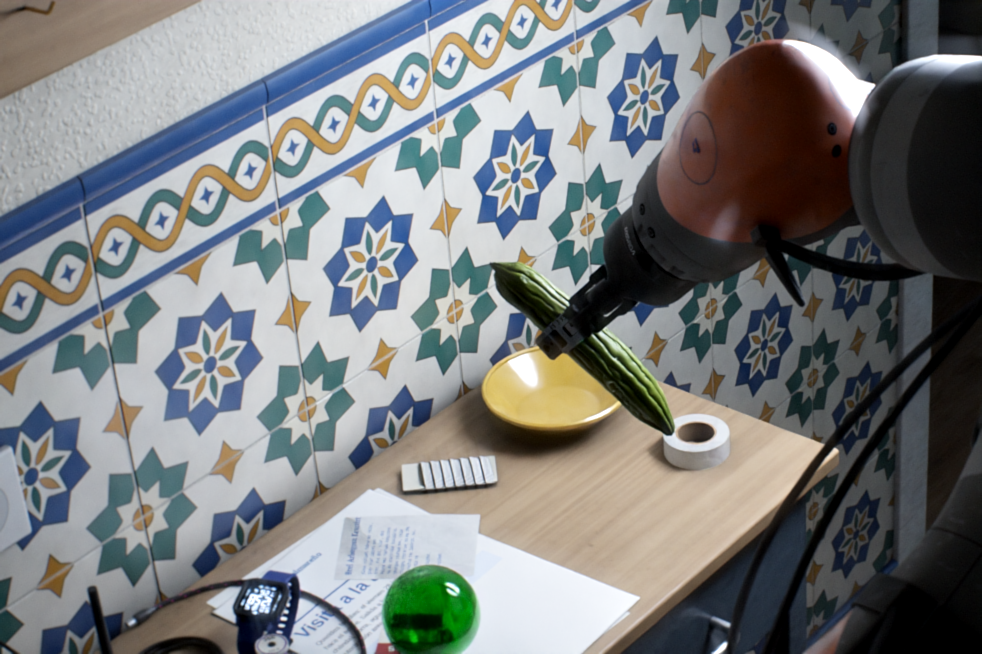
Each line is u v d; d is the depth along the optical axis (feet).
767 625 6.768
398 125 6.531
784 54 4.828
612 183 7.492
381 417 6.846
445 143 6.730
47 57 5.319
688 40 7.618
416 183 6.672
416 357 6.904
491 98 6.848
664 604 6.158
